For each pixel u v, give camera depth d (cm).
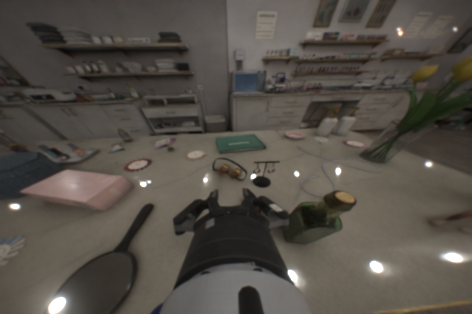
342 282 20.7
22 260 24.2
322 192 37.0
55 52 161.2
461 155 168.9
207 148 62.1
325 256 23.8
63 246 26.2
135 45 147.2
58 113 175.0
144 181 42.6
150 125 211.1
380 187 38.2
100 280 20.9
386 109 209.3
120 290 19.9
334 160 50.9
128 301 19.4
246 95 172.2
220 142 63.2
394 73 211.0
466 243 25.1
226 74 194.1
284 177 42.9
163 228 28.9
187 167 48.9
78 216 32.0
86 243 26.6
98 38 145.7
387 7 154.1
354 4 150.1
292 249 24.9
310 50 179.3
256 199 19.6
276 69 193.0
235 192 37.7
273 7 147.1
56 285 21.1
